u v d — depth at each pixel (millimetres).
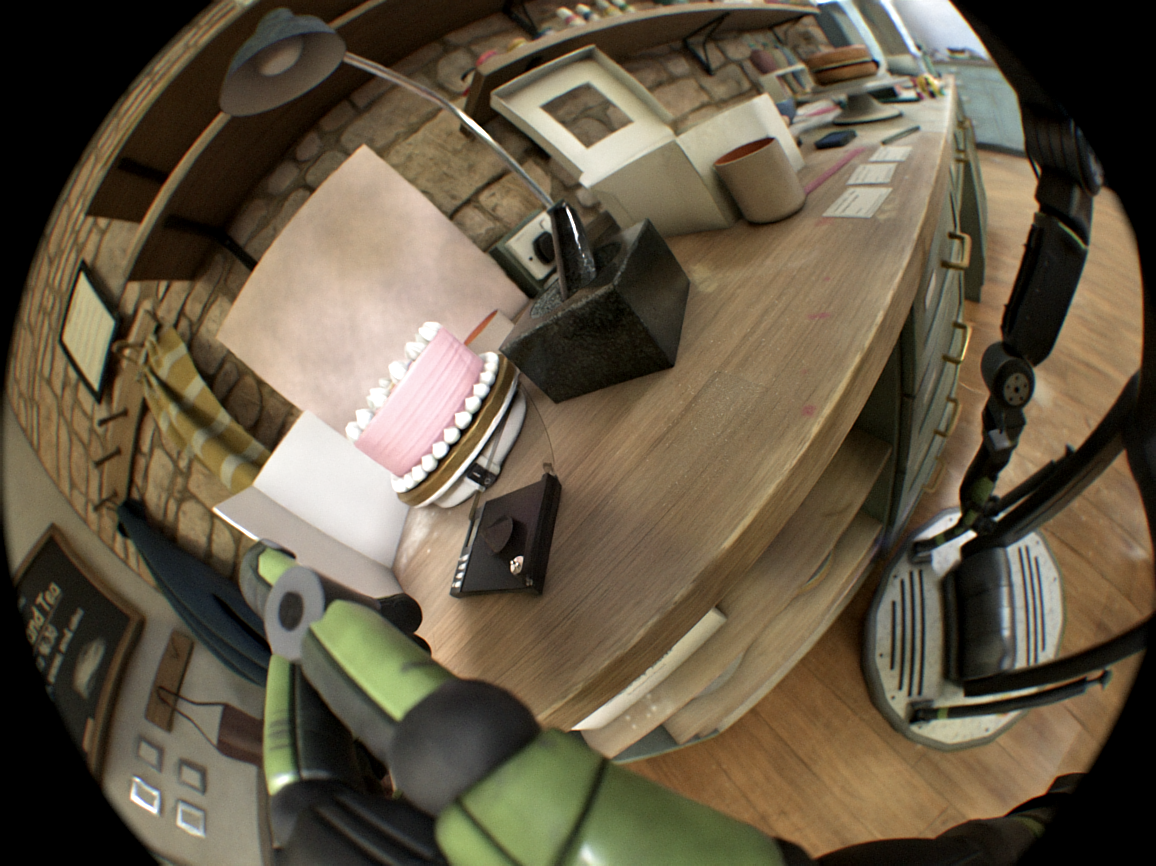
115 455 251
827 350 156
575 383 290
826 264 189
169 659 322
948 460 638
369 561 347
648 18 274
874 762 384
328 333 438
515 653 180
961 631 297
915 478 449
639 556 169
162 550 357
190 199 161
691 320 260
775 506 148
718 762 640
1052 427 338
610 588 168
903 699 332
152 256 150
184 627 456
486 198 575
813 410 146
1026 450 417
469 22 292
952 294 269
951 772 208
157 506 399
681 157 267
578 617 169
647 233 246
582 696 148
